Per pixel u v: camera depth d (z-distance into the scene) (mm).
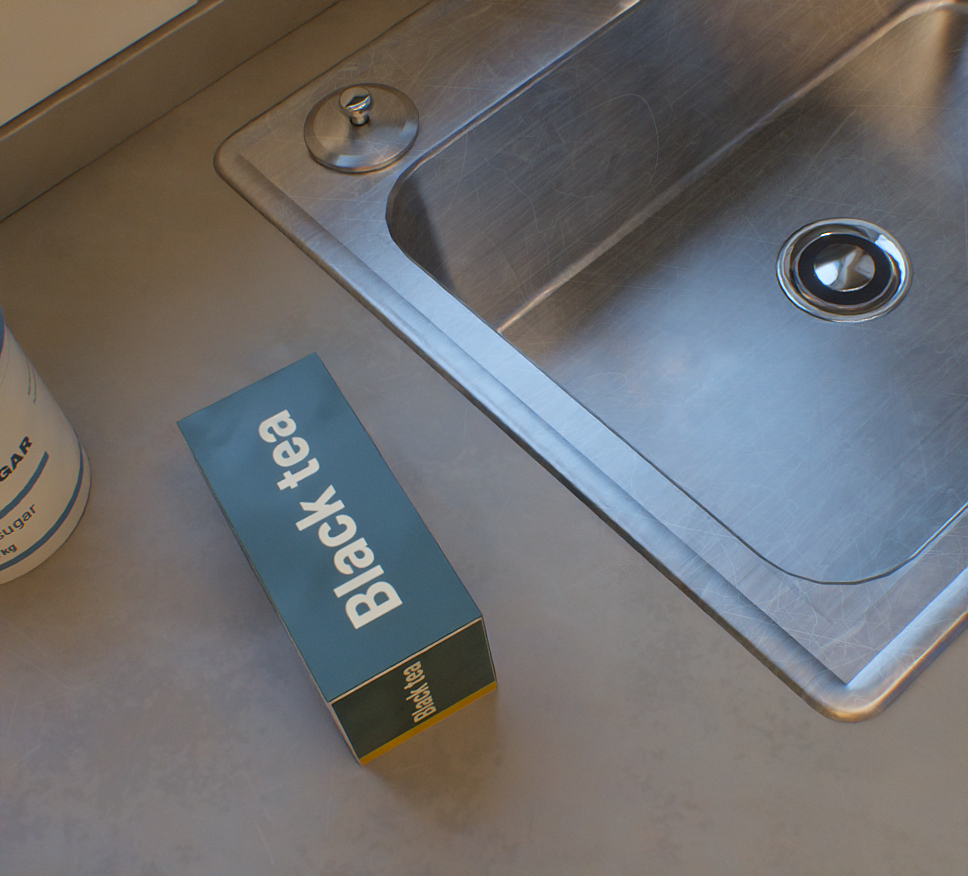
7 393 598
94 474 694
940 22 1050
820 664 605
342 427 605
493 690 614
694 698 604
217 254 765
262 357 724
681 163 973
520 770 594
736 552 637
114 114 800
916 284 922
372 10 860
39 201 798
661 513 652
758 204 971
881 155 985
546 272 937
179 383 720
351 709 553
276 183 786
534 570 644
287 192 782
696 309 927
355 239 759
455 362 707
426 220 818
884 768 581
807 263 939
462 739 604
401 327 722
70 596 658
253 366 721
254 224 774
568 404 689
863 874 559
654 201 975
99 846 592
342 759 603
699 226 965
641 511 652
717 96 954
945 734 586
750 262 944
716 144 990
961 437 857
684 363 905
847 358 896
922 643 604
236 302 745
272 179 788
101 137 803
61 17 742
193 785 603
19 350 619
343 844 584
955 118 997
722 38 918
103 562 667
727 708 601
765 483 852
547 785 589
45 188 798
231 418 613
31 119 763
